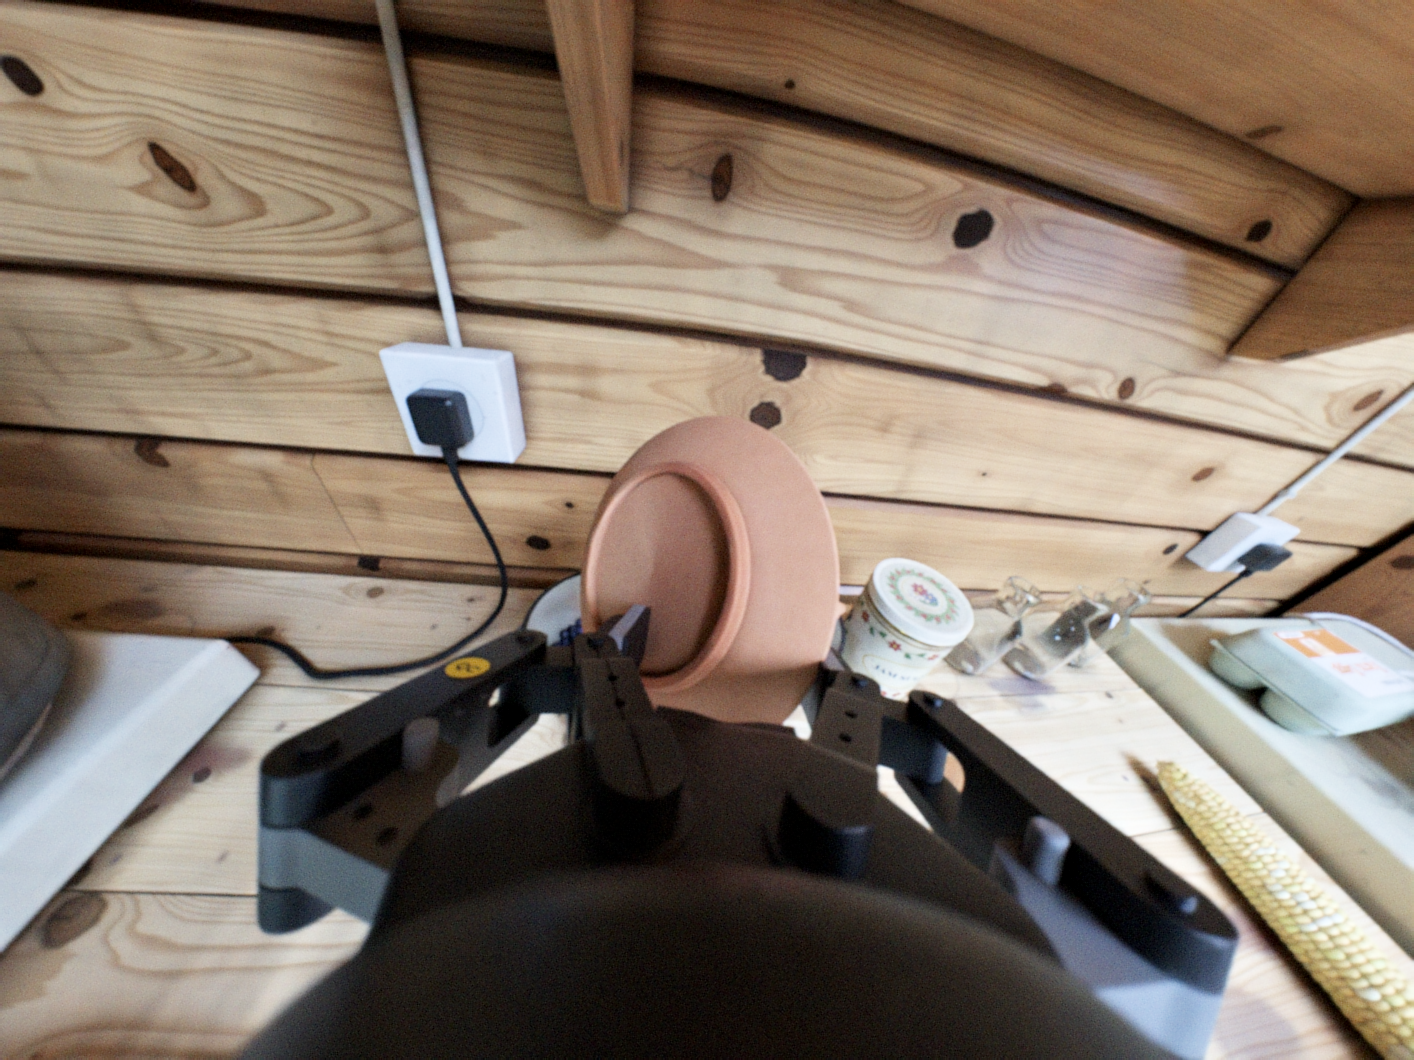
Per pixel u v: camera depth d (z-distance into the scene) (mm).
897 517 393
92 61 156
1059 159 210
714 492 131
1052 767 311
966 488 374
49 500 310
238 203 197
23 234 193
